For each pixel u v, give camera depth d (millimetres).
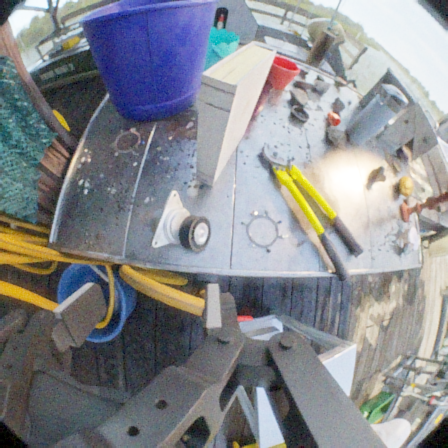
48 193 329
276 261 344
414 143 452
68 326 56
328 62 1919
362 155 473
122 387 877
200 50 255
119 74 232
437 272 1672
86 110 1384
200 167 312
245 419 926
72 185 318
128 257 306
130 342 1000
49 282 985
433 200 311
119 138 360
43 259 249
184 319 1104
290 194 384
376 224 413
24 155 188
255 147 401
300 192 389
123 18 117
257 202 368
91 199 319
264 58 164
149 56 208
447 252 669
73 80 1442
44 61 1030
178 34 185
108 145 353
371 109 335
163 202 340
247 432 871
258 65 156
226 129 201
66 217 299
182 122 392
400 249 413
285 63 427
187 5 131
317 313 1233
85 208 313
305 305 1237
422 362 1208
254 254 341
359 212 409
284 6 1987
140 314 1066
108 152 349
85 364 869
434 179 563
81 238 298
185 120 394
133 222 323
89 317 74
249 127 415
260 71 181
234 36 389
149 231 324
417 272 1540
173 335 1064
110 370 903
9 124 123
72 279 801
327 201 397
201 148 258
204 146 250
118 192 331
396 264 397
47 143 236
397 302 1375
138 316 1060
